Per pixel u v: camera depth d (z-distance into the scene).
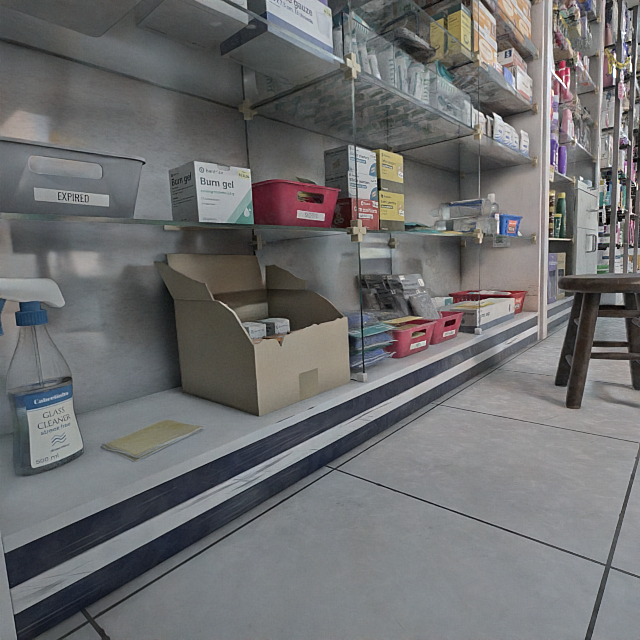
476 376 1.297
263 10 0.663
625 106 3.383
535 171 1.705
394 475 0.726
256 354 0.684
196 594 0.482
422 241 1.666
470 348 1.246
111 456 0.571
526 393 1.117
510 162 1.703
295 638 0.419
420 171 1.629
